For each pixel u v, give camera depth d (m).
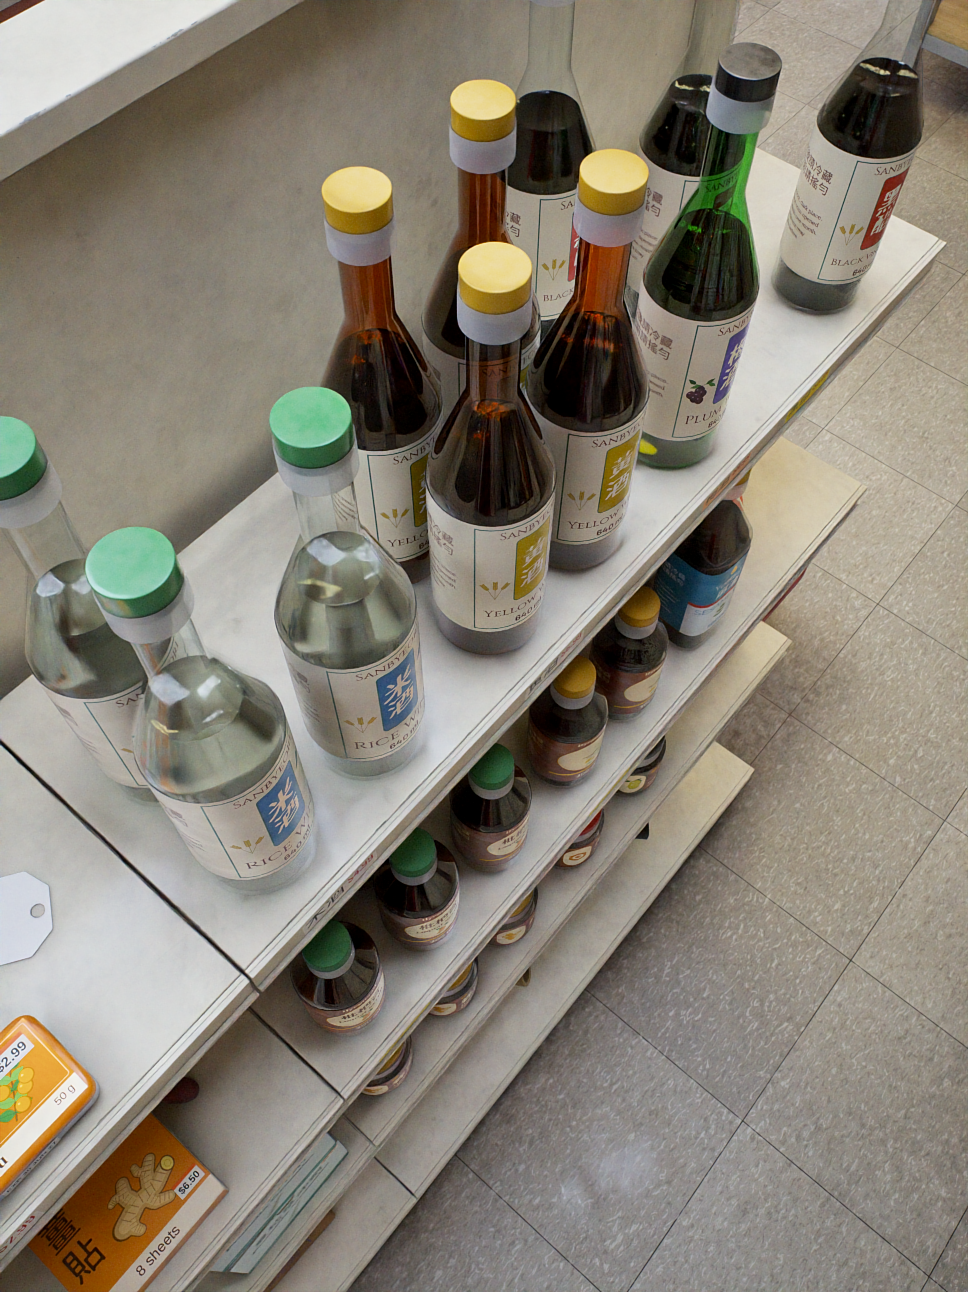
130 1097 0.578
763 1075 1.645
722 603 1.013
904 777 1.893
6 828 0.651
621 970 1.721
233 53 0.572
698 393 0.724
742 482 0.877
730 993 1.705
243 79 0.587
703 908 1.773
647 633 0.915
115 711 0.549
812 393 0.869
